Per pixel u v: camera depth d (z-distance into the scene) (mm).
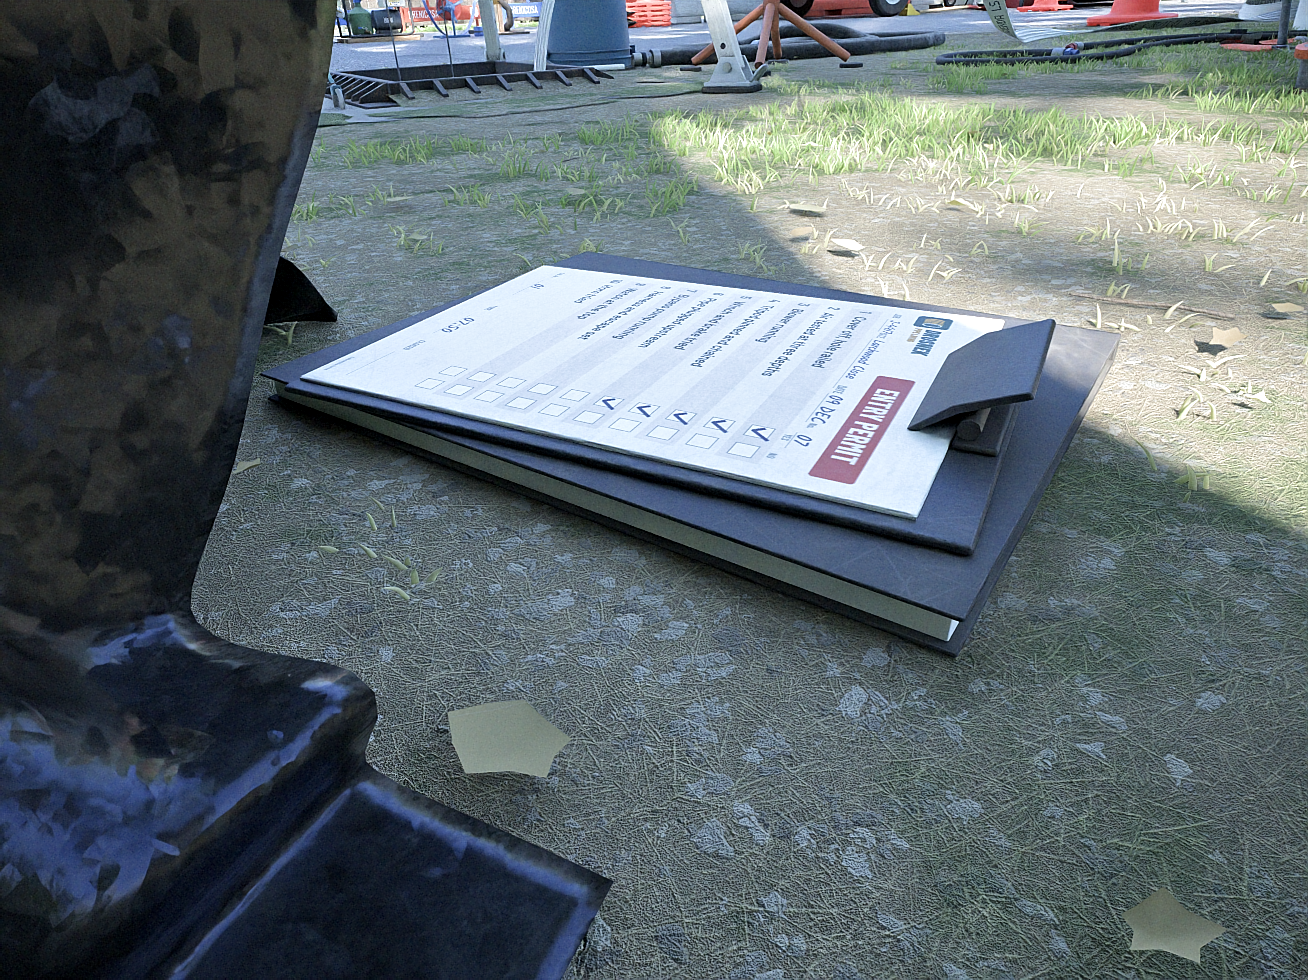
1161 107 1299
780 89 1756
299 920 170
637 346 409
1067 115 1199
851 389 354
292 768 166
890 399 344
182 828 148
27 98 156
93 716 165
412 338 432
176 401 204
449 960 163
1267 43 2517
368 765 201
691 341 412
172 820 147
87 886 134
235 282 209
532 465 317
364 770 200
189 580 218
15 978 129
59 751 145
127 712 175
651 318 445
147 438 200
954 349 390
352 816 191
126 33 167
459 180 960
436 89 1882
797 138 1143
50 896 131
